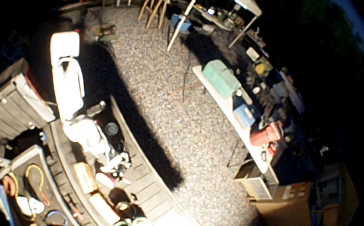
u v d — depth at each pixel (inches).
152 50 103.05
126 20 110.58
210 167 77.55
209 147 83.96
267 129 51.83
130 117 70.28
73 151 25.55
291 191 52.04
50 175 17.17
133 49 94.14
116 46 88.55
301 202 39.10
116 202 25.31
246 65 179.70
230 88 58.70
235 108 66.57
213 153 83.21
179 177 66.99
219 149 86.47
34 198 10.67
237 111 60.18
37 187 12.96
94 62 73.79
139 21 118.52
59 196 15.97
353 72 148.60
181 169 69.56
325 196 97.99
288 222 47.27
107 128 32.60
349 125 184.27
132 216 23.58
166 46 112.85
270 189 66.96
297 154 128.84
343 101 244.95
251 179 66.41
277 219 55.35
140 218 23.81
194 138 82.03
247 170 78.56
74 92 11.26
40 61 50.26
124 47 91.31
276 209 54.88
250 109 70.89
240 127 61.79
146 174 32.46
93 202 20.76
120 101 71.75
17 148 12.84
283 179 106.12
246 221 67.66
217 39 176.72
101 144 14.92
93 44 79.06
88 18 89.58
